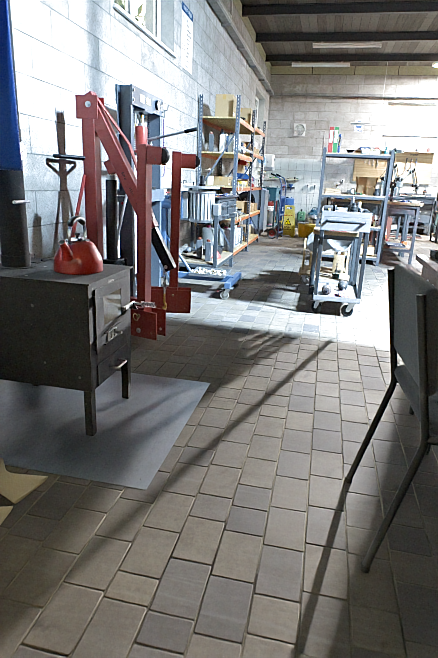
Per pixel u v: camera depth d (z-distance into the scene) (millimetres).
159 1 4602
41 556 1329
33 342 1876
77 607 1177
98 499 1572
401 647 1114
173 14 4641
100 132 2840
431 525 1525
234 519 1510
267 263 6320
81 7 3015
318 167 11836
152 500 1580
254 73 9268
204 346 3062
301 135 11704
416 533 1486
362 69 11036
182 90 5127
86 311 1788
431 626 1171
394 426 2146
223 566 1324
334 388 2520
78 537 1404
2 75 1461
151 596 1218
